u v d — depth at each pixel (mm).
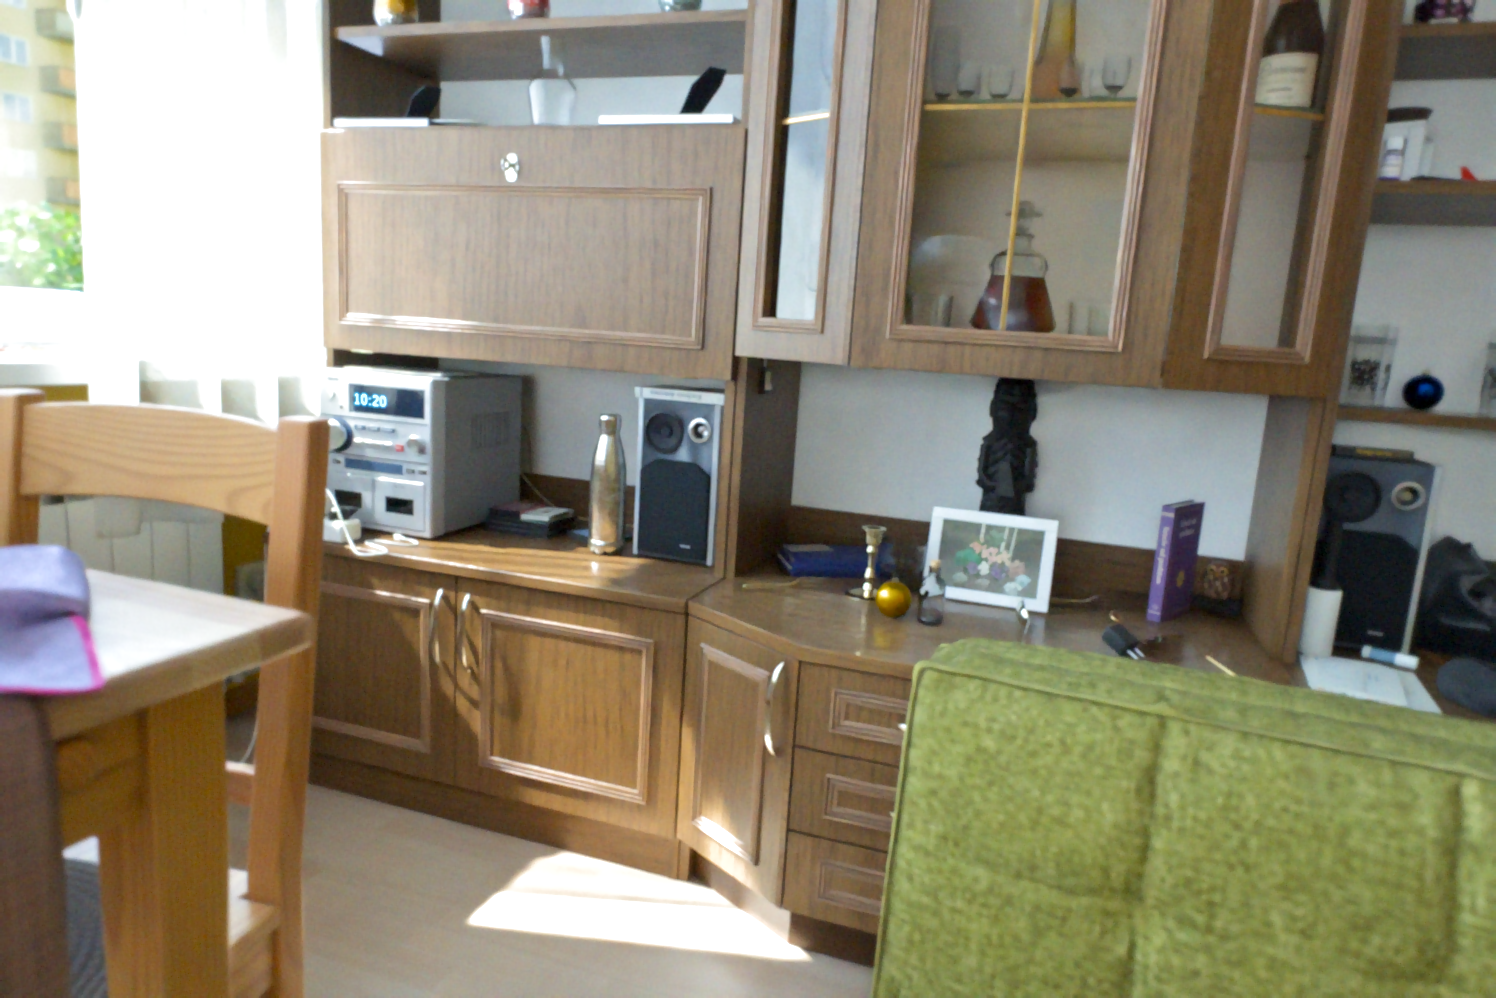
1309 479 1391
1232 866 848
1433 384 1526
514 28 1708
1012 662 1023
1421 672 1425
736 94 1921
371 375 1830
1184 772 876
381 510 1866
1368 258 1611
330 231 1862
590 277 1695
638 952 1470
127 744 546
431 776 1787
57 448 844
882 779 1362
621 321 1688
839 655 1350
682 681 1586
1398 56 1441
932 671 991
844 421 1946
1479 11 1516
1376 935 806
